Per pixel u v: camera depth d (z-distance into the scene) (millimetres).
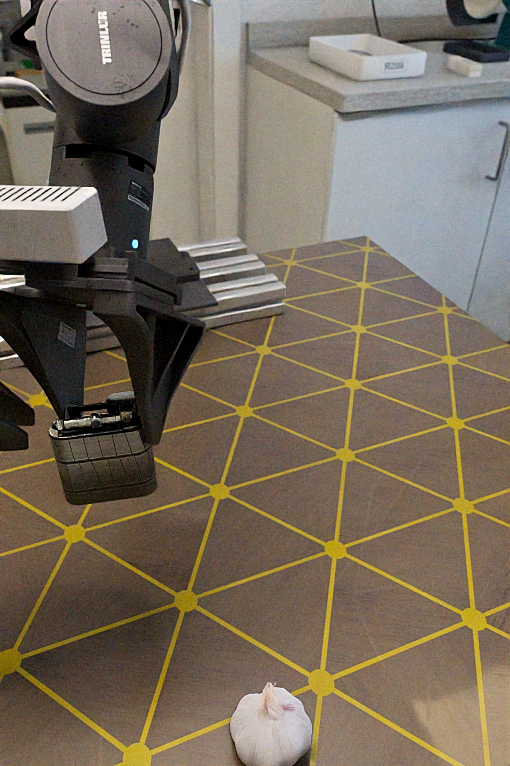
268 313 868
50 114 2793
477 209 1721
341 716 453
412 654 491
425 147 1544
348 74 1479
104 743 435
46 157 2881
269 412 713
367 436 686
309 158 1551
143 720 447
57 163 354
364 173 1514
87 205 277
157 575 541
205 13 1656
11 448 387
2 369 760
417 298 921
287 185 1683
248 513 597
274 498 613
